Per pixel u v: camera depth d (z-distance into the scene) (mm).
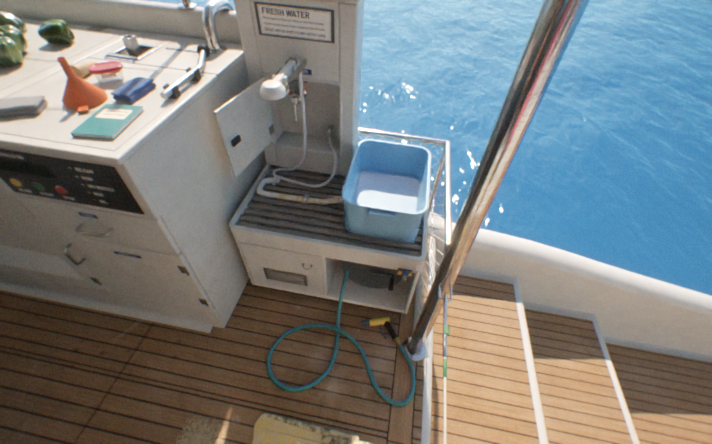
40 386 1253
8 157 826
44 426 1166
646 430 1903
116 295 1386
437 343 1696
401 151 1399
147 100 932
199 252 1150
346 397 1277
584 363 1908
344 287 1454
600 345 1989
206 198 1138
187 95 966
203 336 1416
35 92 933
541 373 1857
